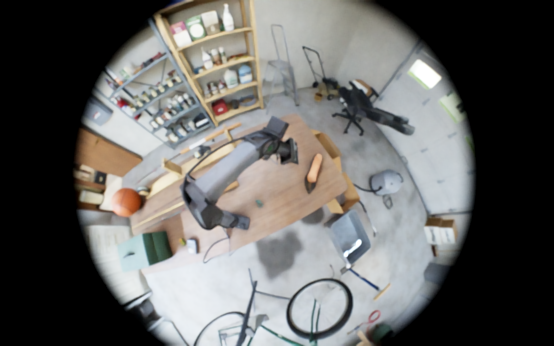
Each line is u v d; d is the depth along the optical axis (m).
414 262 0.911
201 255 0.506
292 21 0.834
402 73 0.853
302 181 0.663
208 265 1.050
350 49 1.350
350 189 1.196
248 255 1.123
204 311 0.795
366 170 1.487
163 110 1.119
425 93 0.702
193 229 0.556
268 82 1.758
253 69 1.412
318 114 1.851
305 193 0.639
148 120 1.152
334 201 1.119
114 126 0.779
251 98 1.824
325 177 0.672
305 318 0.808
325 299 0.901
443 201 0.852
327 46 1.308
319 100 1.953
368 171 1.482
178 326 0.609
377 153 1.603
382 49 0.881
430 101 0.688
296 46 1.232
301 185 0.655
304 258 1.112
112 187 1.319
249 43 1.004
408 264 0.921
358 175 1.458
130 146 1.209
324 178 0.670
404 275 0.865
